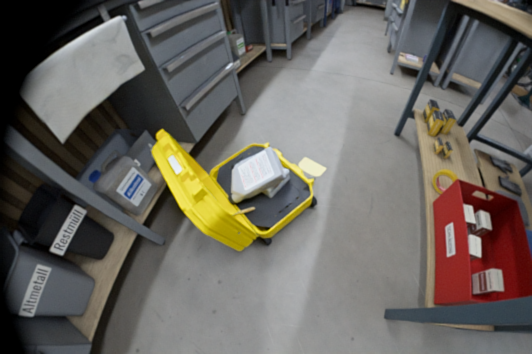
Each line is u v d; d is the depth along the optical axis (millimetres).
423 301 729
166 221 903
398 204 948
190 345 647
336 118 1266
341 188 990
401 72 1725
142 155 774
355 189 988
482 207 612
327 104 1349
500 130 1348
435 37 620
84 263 615
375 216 916
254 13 1404
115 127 864
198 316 703
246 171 737
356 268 803
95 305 539
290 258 824
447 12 507
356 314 717
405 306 723
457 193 537
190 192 445
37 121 435
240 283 773
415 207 941
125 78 379
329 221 904
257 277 786
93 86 303
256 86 1500
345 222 902
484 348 608
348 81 1545
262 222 769
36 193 425
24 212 384
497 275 451
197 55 694
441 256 558
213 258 820
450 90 1621
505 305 220
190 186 452
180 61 595
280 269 802
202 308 719
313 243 855
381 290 758
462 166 800
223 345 656
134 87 629
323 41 2146
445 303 477
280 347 661
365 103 1371
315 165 1059
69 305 451
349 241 859
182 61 604
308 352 653
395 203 951
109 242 646
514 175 924
